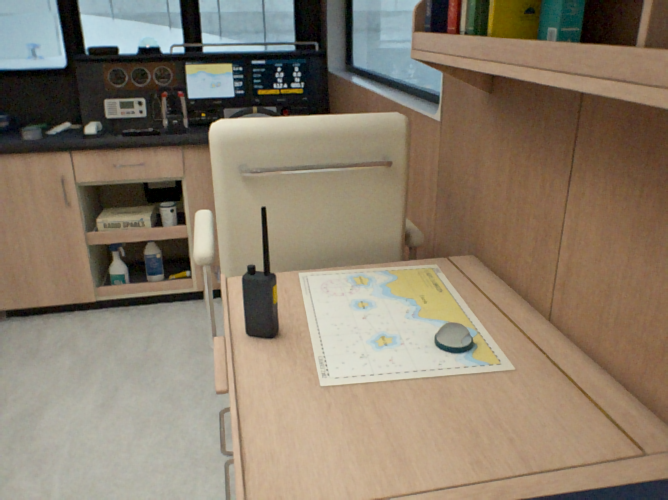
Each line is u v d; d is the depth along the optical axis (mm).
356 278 1350
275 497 741
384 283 1323
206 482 1934
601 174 966
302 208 1415
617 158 924
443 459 801
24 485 1928
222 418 1119
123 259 3414
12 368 2574
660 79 571
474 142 1426
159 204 3018
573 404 911
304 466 791
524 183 1210
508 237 1297
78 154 2713
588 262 1020
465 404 914
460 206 1541
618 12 895
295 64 3048
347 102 2709
